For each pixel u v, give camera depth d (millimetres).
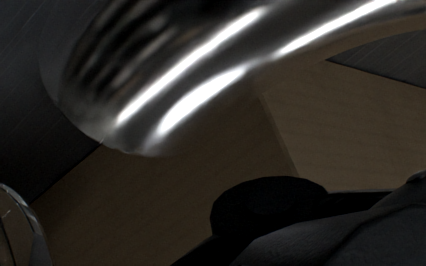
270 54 213
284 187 108
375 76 404
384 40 378
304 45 214
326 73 364
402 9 215
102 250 360
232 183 316
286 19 206
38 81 305
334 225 62
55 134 346
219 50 210
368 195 102
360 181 330
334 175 317
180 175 334
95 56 221
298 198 105
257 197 106
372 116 374
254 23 206
